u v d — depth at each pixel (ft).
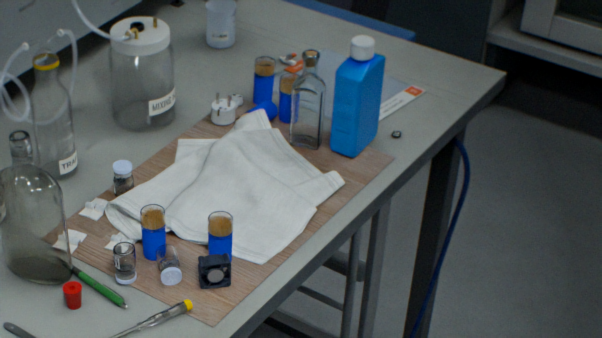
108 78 5.907
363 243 9.444
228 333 4.403
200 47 6.125
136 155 5.356
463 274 9.101
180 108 5.660
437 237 6.603
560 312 8.721
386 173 5.180
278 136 5.369
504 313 8.734
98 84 5.864
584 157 10.288
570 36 10.002
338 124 5.171
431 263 6.750
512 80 11.305
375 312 8.271
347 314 8.032
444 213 6.496
